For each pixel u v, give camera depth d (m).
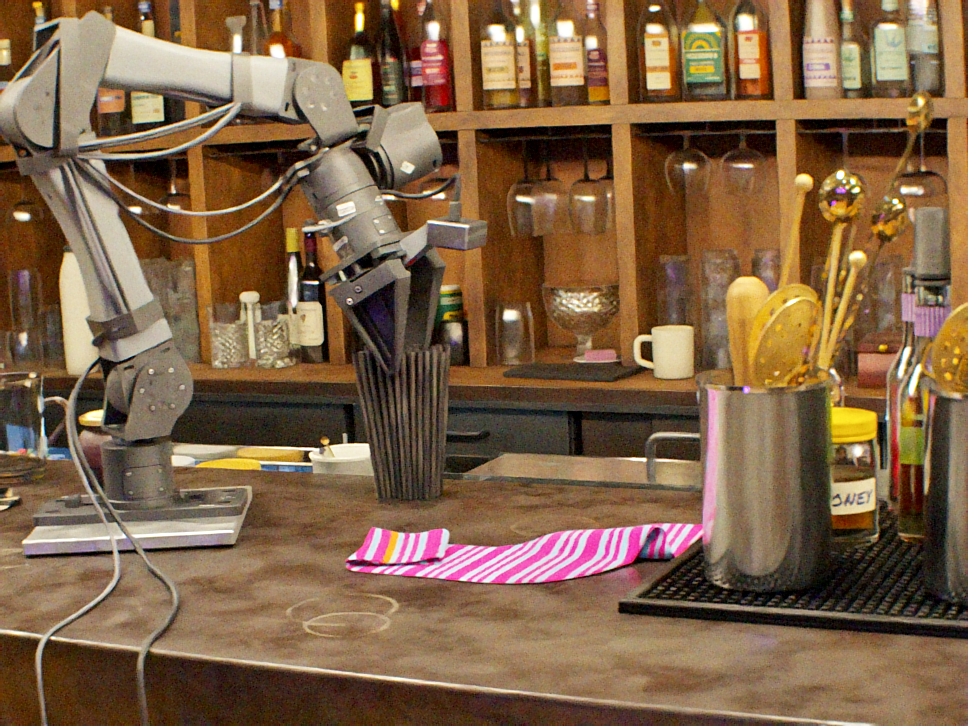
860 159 3.532
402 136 1.596
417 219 4.041
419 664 1.135
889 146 3.497
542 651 1.147
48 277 4.472
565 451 3.408
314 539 1.491
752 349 1.185
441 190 1.564
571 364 3.563
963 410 1.118
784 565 1.206
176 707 1.196
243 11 3.990
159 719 1.206
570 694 1.059
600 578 1.317
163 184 4.330
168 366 1.515
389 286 1.563
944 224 1.275
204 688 1.181
